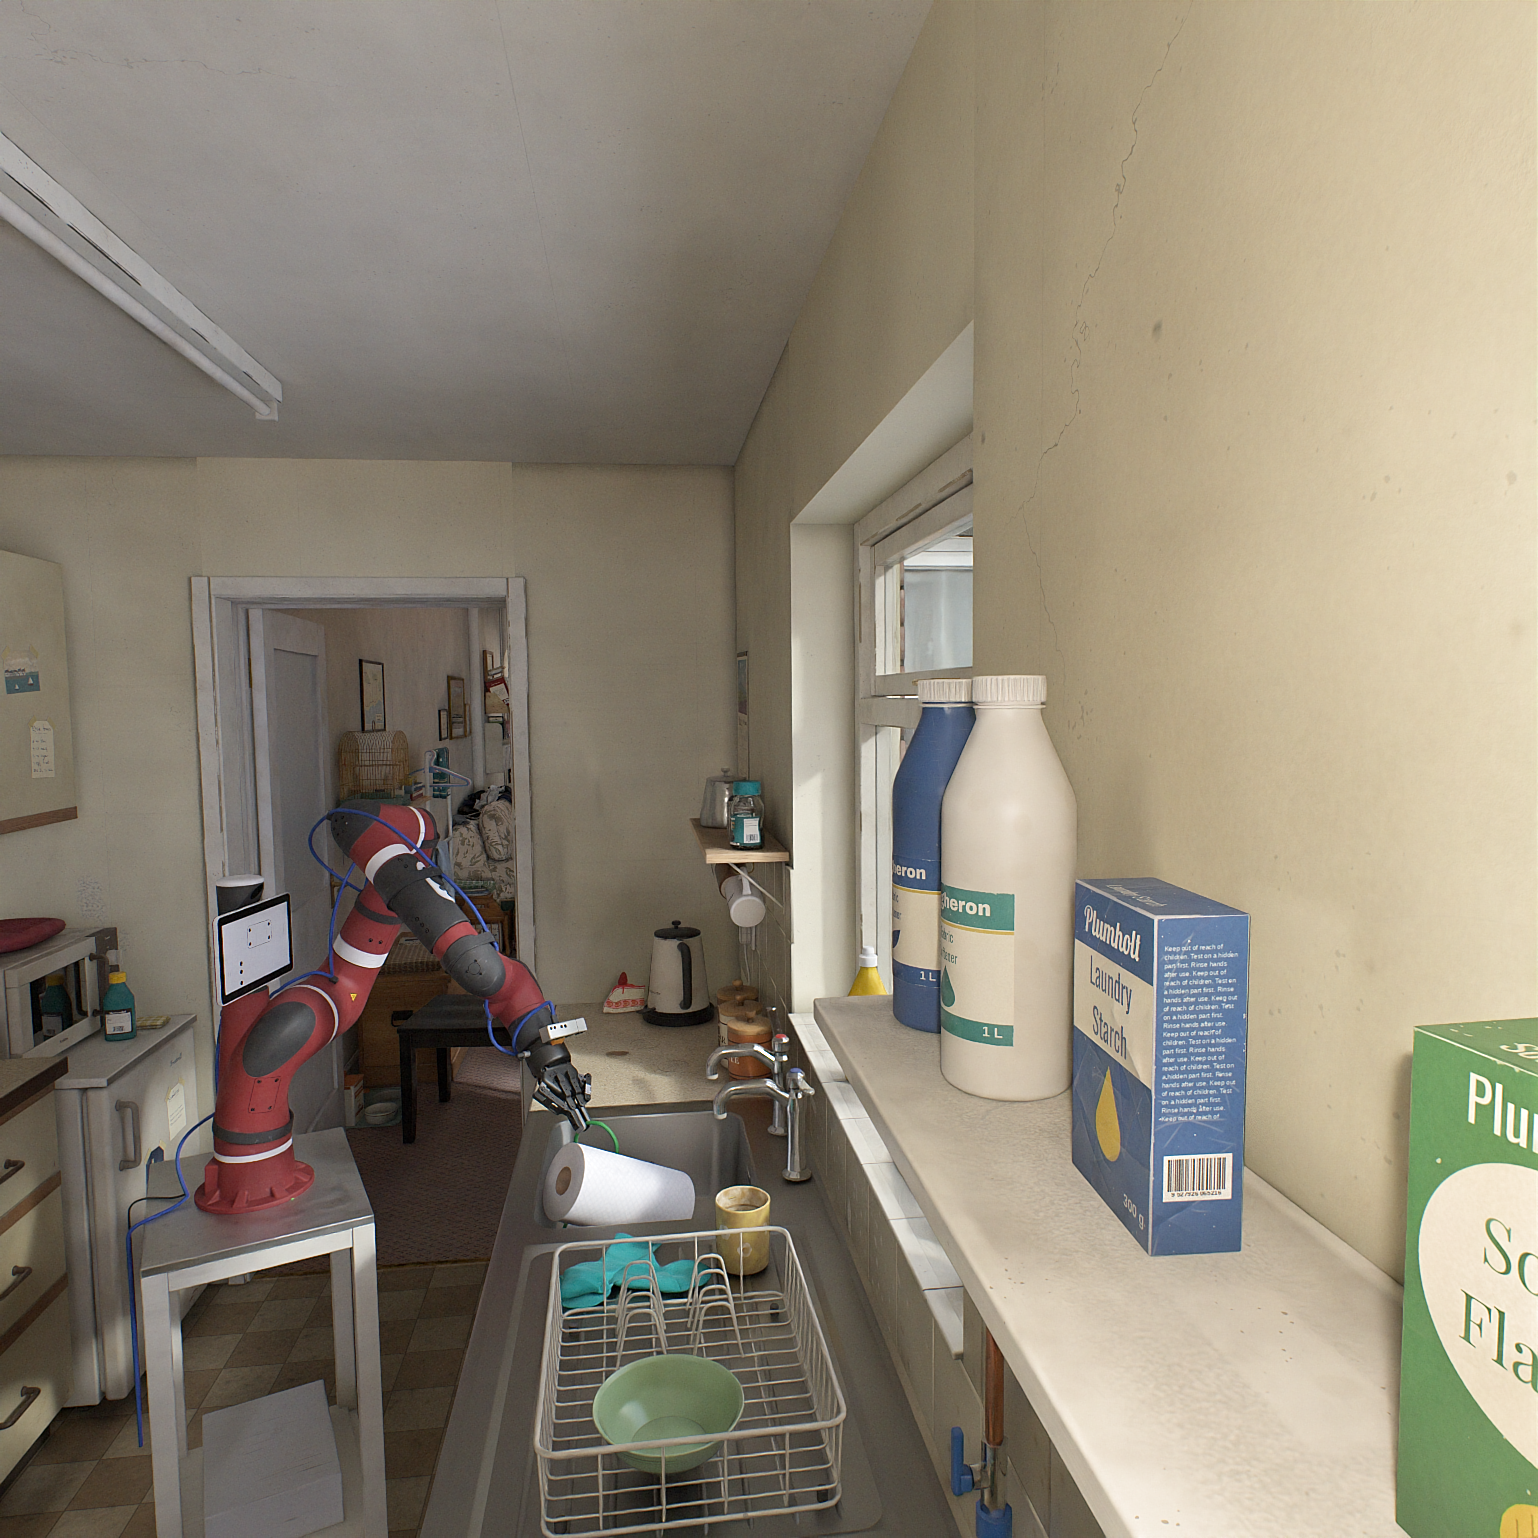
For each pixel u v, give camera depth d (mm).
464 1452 1113
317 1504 1955
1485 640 379
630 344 2017
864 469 1546
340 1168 2095
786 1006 2163
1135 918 457
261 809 3209
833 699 2055
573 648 3061
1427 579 406
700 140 1281
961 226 958
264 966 2000
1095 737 703
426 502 2979
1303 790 485
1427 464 405
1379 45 426
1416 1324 294
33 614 2687
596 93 1179
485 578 3002
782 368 2079
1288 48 484
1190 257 572
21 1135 2250
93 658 2899
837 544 2033
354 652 4968
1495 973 378
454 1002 4336
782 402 2088
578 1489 1067
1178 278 585
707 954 3180
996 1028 616
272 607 3097
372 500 2960
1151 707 626
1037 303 786
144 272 1600
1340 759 459
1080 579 721
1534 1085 255
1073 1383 367
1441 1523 287
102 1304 2475
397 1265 3157
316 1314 2910
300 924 3512
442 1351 2738
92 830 2932
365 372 2169
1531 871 362
